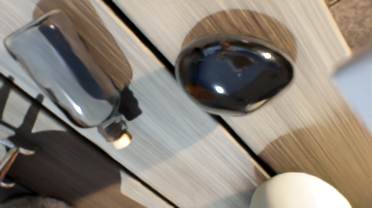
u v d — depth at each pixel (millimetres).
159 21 159
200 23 158
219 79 140
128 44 168
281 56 142
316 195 171
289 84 148
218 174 231
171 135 208
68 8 156
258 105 149
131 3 153
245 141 210
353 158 214
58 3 155
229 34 142
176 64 157
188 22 158
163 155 221
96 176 240
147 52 171
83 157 227
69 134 213
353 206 249
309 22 155
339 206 171
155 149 218
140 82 183
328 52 165
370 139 202
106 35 165
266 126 199
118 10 165
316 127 198
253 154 228
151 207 263
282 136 204
